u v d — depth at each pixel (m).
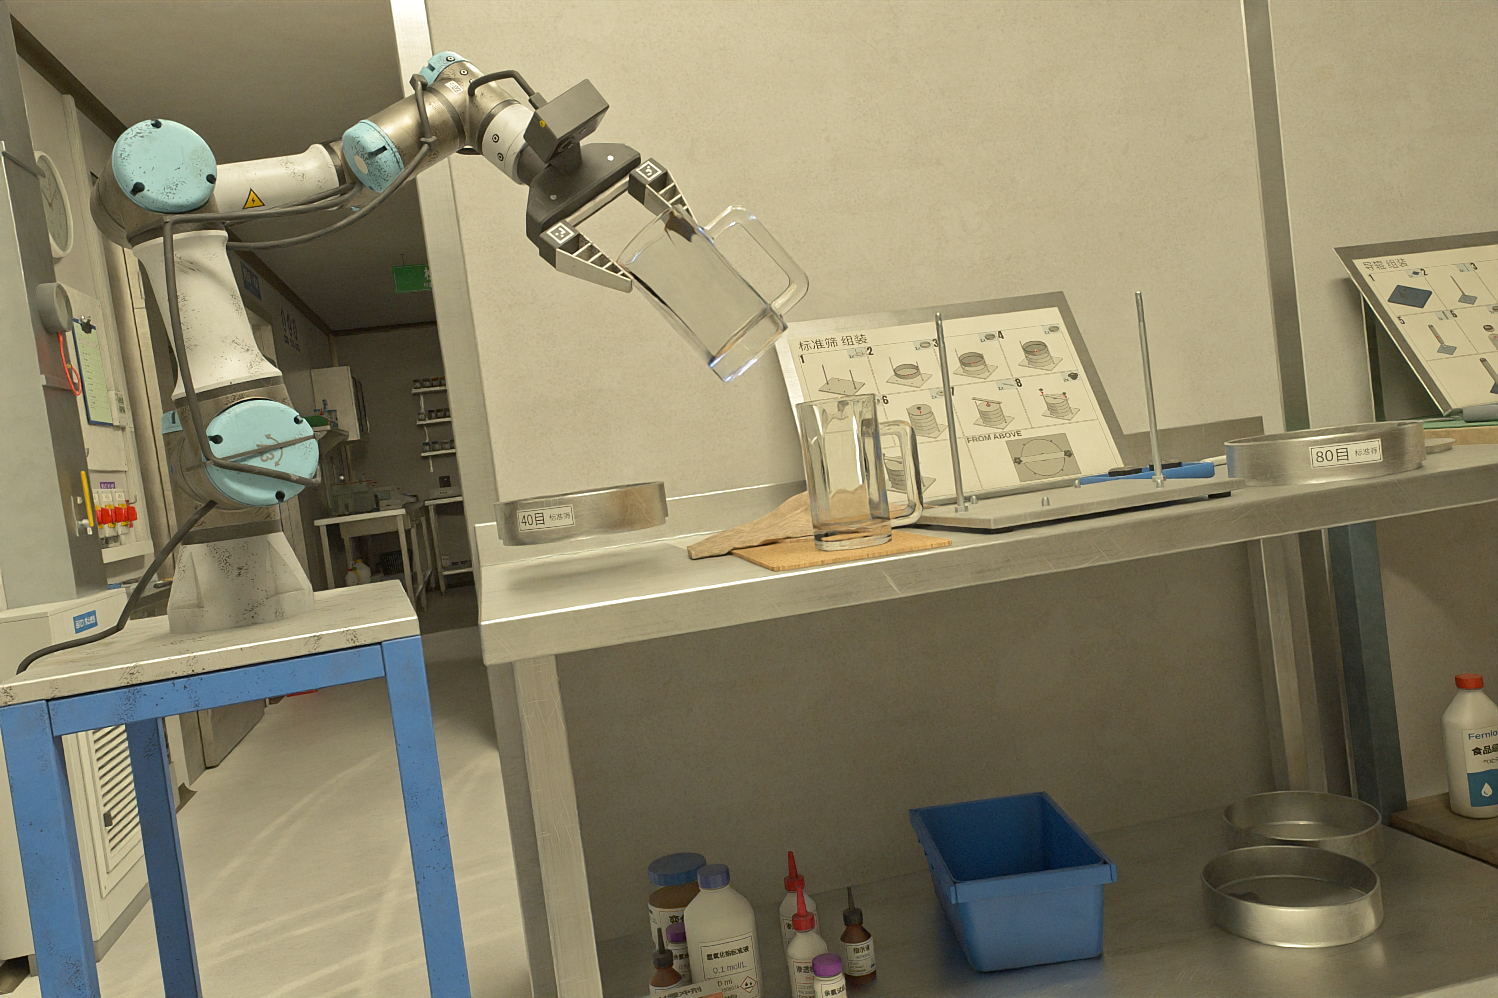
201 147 0.984
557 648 1.037
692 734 1.749
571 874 1.070
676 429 1.735
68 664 0.965
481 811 3.382
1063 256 1.866
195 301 0.993
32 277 2.909
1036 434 1.665
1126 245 1.889
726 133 1.742
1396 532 2.010
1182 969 1.386
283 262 7.203
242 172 1.114
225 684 0.934
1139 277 1.895
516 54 1.674
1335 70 1.965
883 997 1.408
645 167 1.134
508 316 1.678
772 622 1.773
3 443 2.847
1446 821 1.857
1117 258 1.886
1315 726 1.983
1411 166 2.001
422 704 0.979
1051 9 1.852
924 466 1.624
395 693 0.972
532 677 1.059
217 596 1.085
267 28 3.671
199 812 3.814
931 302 1.819
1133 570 1.904
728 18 1.740
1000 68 1.836
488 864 2.912
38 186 3.053
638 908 1.737
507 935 2.450
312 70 4.069
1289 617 1.882
